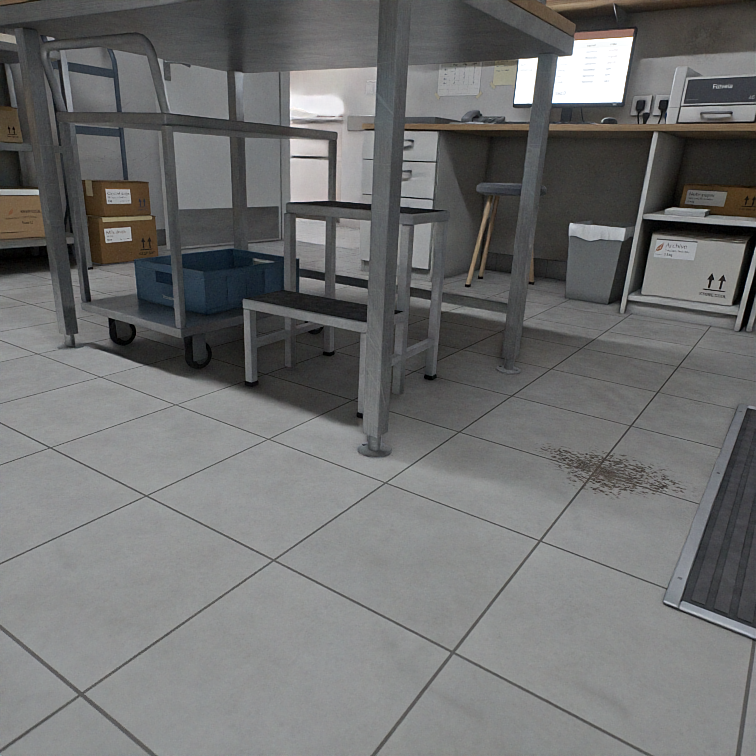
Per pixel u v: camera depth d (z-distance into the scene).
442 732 0.654
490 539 0.993
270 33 1.445
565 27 1.489
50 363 1.706
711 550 0.985
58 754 0.615
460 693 0.703
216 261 2.093
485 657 0.755
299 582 0.872
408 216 1.421
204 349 1.696
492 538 0.996
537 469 1.232
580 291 2.848
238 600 0.832
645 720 0.682
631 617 0.836
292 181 6.030
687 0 2.646
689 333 2.348
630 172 2.997
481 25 1.262
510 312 1.756
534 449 1.319
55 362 1.715
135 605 0.815
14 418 1.354
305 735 0.644
